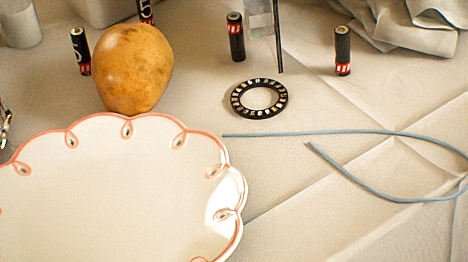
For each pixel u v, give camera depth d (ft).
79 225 2.551
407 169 2.616
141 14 3.129
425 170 2.603
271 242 2.481
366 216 2.501
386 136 2.720
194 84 2.963
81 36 2.935
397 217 2.463
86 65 3.007
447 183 2.533
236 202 2.518
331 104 2.838
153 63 2.774
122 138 2.763
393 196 2.543
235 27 2.920
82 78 3.033
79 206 2.601
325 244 2.445
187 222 2.522
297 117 2.812
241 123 2.817
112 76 2.748
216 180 2.601
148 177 2.654
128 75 2.746
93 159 2.726
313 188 2.604
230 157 2.720
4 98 2.990
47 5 3.327
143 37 2.789
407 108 2.795
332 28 3.097
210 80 2.970
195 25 3.178
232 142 2.763
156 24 3.202
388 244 2.515
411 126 2.739
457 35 3.011
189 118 2.854
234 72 2.986
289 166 2.672
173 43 3.120
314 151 2.705
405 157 2.652
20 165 2.709
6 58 3.097
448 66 2.910
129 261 2.446
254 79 2.933
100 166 2.703
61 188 2.656
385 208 2.510
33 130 2.881
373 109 2.805
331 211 2.536
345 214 2.521
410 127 2.737
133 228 2.525
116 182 2.652
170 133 2.744
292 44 3.058
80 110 2.926
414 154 2.657
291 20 3.148
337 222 2.502
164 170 2.668
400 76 2.898
